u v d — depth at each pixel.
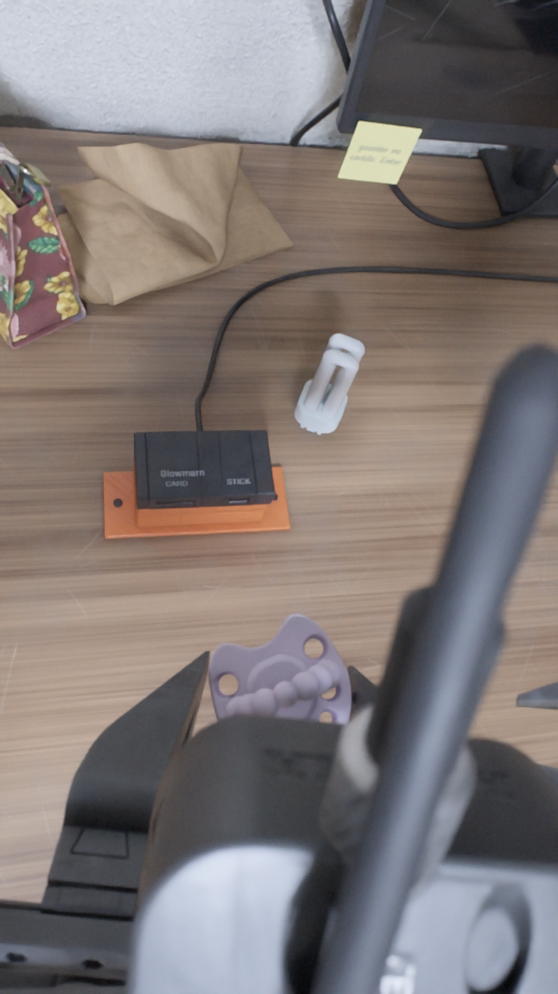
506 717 0.504
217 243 0.619
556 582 0.559
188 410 0.568
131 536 0.510
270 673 0.211
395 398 0.610
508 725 0.502
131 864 0.152
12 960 0.142
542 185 0.758
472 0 0.456
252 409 0.580
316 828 0.062
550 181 0.763
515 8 0.464
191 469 0.475
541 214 0.740
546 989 0.062
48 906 0.144
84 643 0.475
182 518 0.507
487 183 0.756
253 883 0.060
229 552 0.522
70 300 0.578
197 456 0.480
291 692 0.185
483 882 0.060
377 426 0.594
